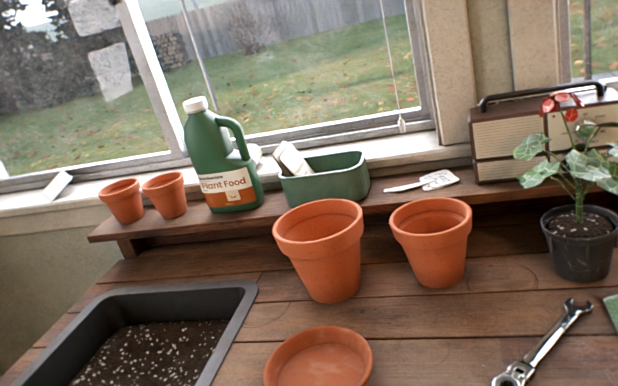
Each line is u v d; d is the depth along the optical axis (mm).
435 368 655
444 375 642
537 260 808
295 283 912
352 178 903
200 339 943
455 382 628
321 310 822
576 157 638
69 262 1363
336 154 992
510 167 842
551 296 726
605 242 695
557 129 795
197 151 973
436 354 677
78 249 1334
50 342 932
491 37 874
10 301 1494
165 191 1026
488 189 850
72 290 1410
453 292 785
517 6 830
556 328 658
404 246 788
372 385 654
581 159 639
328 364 696
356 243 800
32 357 902
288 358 723
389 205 892
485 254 855
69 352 929
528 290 752
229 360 766
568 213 769
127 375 932
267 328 813
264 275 963
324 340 736
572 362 613
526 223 914
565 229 728
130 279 1082
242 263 1026
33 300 1468
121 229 1084
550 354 632
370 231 1019
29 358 901
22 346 1577
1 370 1659
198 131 956
